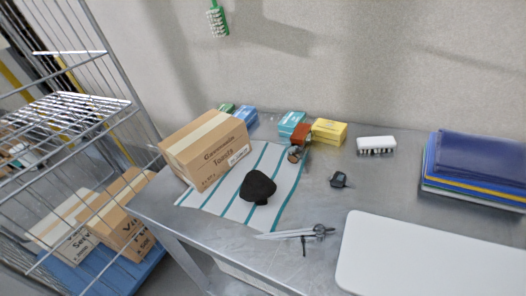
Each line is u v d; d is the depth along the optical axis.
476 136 0.539
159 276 1.396
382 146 0.648
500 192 0.464
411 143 0.670
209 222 0.592
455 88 0.598
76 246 1.342
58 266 1.384
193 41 0.904
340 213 0.543
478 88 0.576
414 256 0.434
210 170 0.668
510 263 0.397
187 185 0.710
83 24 1.164
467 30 0.520
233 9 0.747
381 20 0.582
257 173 0.581
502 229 0.452
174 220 0.617
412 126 0.710
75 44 1.312
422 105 0.660
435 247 0.439
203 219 0.603
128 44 1.097
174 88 1.141
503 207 0.476
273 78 0.839
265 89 0.886
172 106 1.244
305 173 0.659
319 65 0.729
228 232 0.560
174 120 1.320
